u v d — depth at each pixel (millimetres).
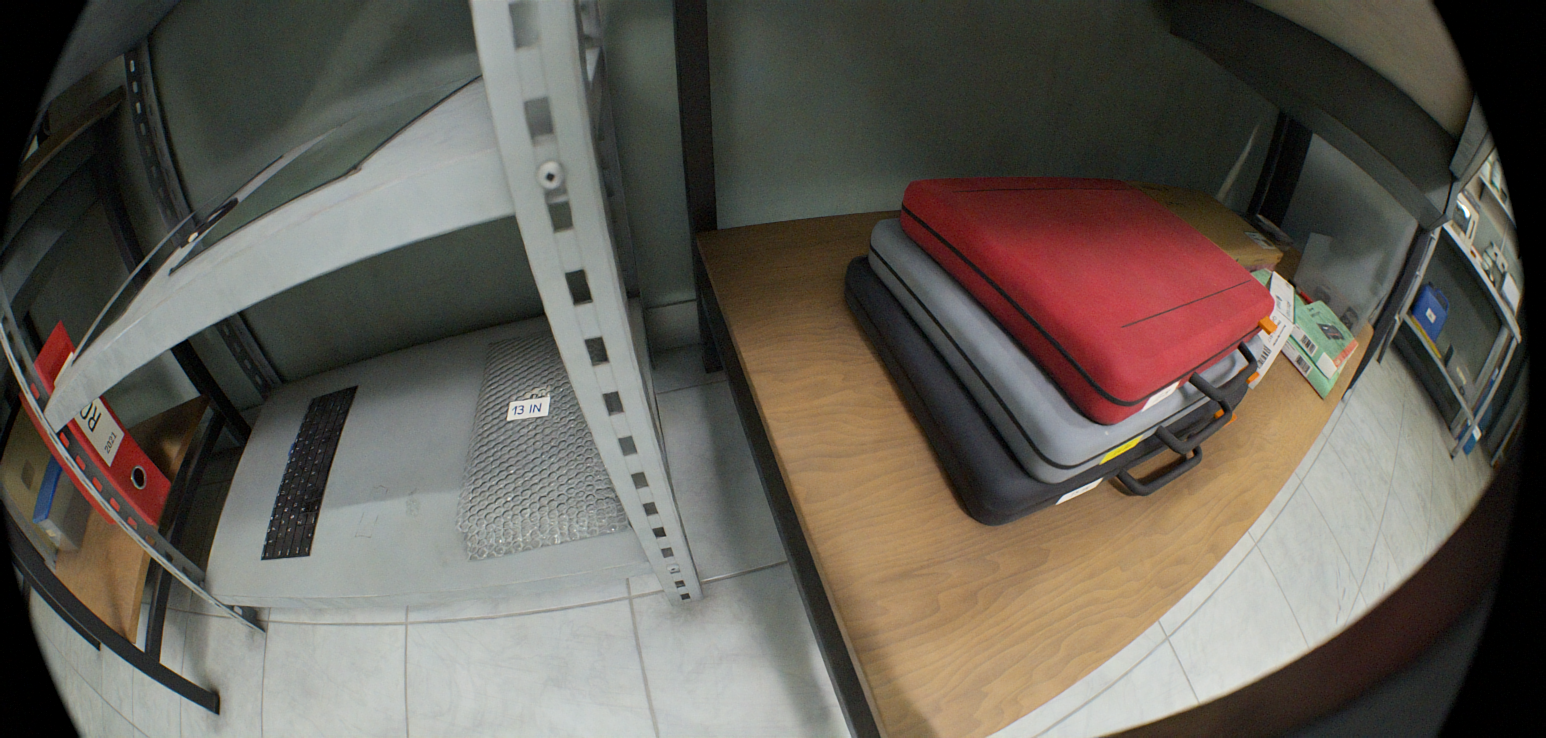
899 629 244
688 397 700
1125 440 246
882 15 492
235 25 202
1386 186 305
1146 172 779
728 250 533
